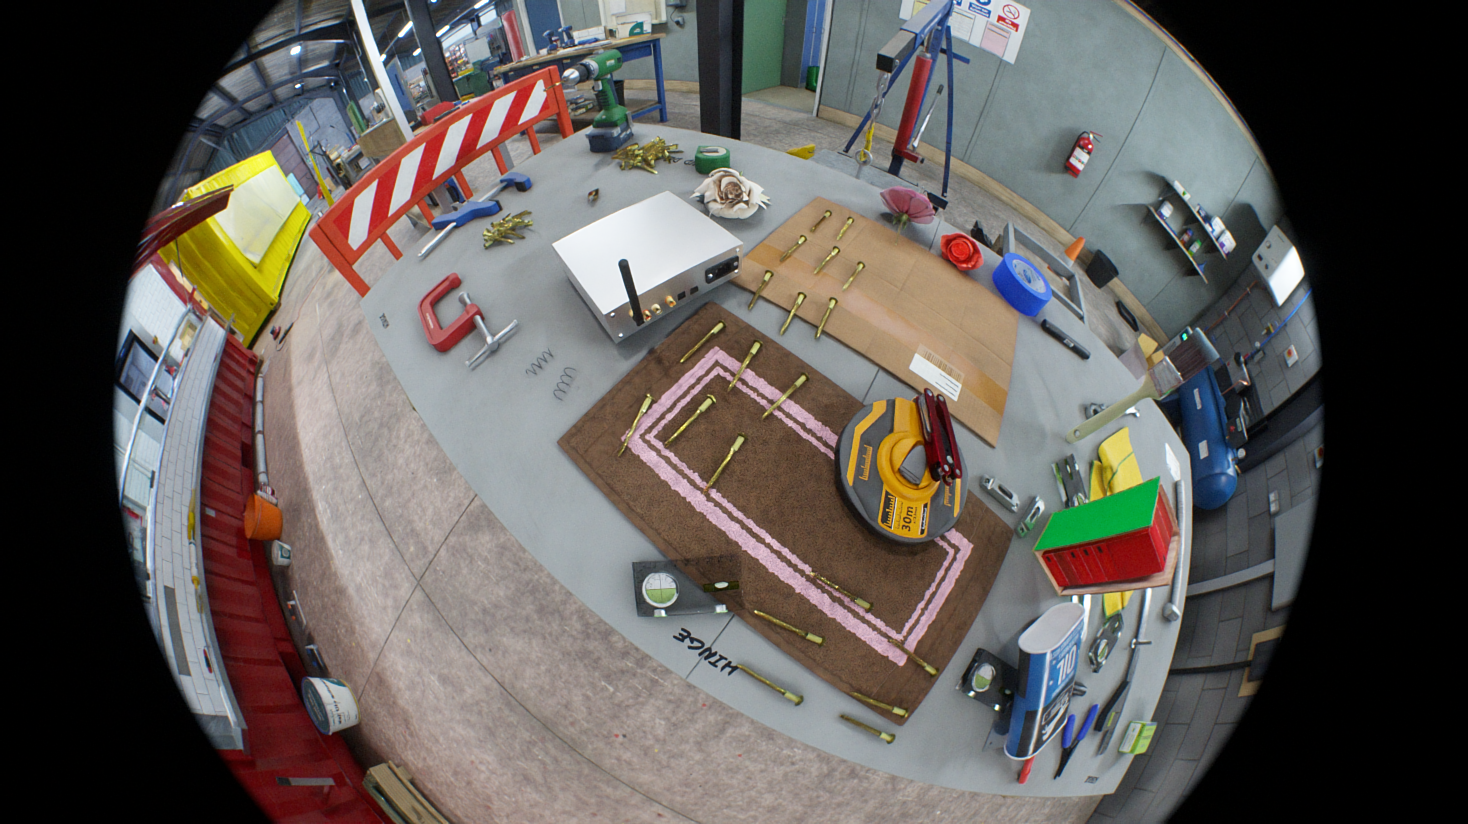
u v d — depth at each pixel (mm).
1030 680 176
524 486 335
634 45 1609
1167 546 122
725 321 415
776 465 341
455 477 1123
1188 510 258
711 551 307
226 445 691
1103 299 1670
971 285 459
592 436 354
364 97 4491
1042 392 380
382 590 897
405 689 724
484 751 671
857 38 1636
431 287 479
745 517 320
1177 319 1194
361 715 587
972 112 1646
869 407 341
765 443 350
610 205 541
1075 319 454
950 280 460
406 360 411
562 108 887
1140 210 1021
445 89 2270
